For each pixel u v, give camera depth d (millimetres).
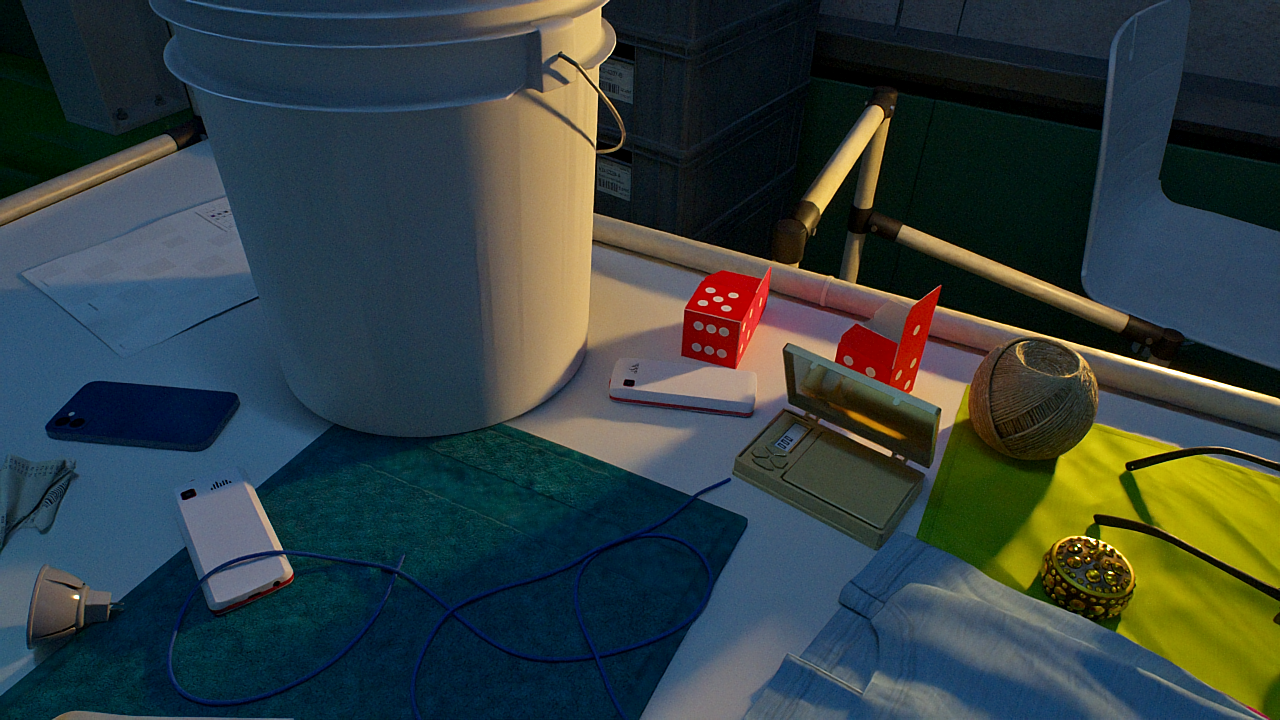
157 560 580
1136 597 575
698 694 511
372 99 508
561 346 702
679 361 770
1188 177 2130
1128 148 1771
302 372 670
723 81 1923
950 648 510
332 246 572
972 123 2298
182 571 568
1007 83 2171
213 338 780
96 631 530
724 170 2088
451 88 517
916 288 2626
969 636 516
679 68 1806
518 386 681
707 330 749
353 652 523
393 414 660
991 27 2266
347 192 545
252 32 491
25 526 599
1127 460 681
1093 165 2216
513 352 658
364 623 540
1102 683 487
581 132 616
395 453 661
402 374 636
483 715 493
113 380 729
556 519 612
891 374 689
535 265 629
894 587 565
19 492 610
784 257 897
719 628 548
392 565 576
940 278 2572
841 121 2460
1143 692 481
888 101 1194
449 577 570
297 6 476
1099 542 581
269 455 662
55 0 3172
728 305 751
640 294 856
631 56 2256
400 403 653
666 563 583
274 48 495
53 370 738
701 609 553
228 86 523
